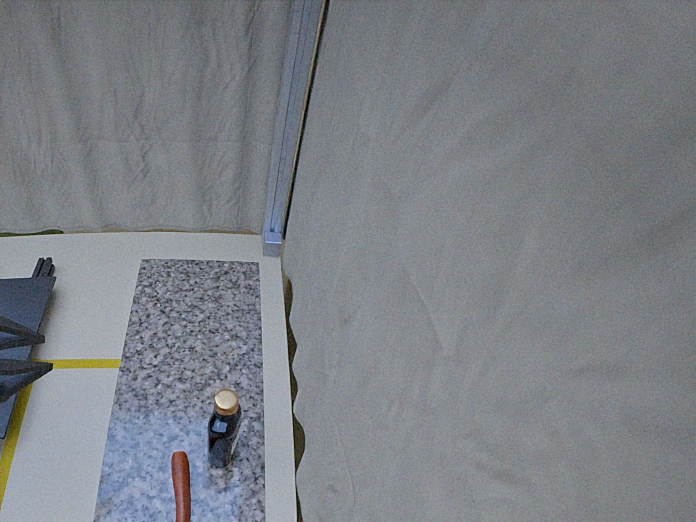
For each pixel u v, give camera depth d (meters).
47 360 0.732
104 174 0.777
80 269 0.834
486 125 0.182
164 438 0.662
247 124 0.677
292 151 0.671
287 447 0.655
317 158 0.578
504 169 0.176
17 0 0.551
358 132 0.362
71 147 0.716
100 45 0.580
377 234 0.347
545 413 0.149
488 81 0.181
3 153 0.730
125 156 0.731
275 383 0.705
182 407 0.685
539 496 0.155
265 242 0.814
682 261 0.105
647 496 0.115
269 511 0.613
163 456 0.649
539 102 0.158
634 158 0.126
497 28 0.182
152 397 0.694
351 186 0.397
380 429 0.340
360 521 0.369
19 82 0.628
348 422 0.410
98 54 0.590
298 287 0.681
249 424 0.671
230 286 0.803
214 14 0.550
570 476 0.140
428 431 0.259
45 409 0.689
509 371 0.174
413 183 0.269
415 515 0.260
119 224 0.884
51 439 0.665
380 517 0.319
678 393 0.106
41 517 0.612
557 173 0.151
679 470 0.107
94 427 0.673
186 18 0.549
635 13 0.129
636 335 0.115
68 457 0.652
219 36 0.569
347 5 0.439
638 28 0.128
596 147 0.137
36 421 0.680
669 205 0.113
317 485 0.528
